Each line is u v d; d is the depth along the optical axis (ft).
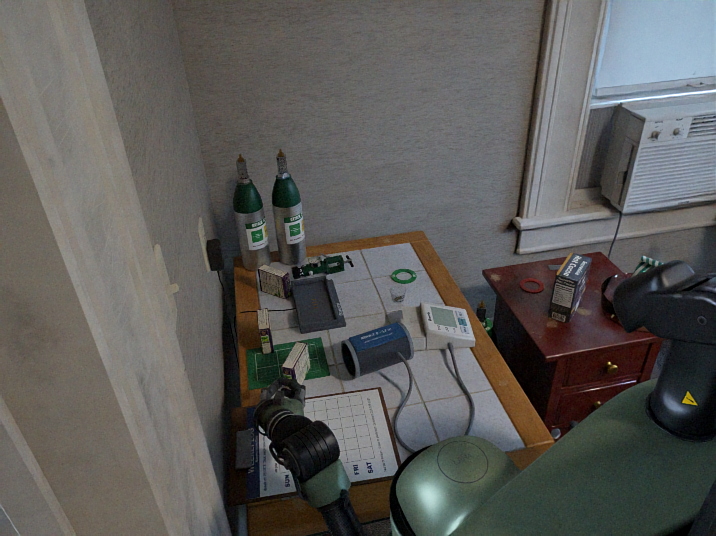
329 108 5.351
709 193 6.485
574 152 6.124
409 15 5.057
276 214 5.115
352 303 4.864
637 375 5.083
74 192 1.287
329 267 5.295
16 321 1.256
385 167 5.806
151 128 2.757
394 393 3.979
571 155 6.149
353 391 3.994
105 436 1.492
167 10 4.222
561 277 4.730
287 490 3.346
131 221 1.689
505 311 5.635
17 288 1.215
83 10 1.421
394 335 4.057
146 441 1.609
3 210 1.120
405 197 6.046
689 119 5.881
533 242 6.681
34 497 1.500
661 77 6.031
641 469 1.684
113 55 2.150
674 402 1.769
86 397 1.410
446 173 5.997
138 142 2.384
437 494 1.727
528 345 5.228
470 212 6.328
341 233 6.113
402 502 1.845
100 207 1.480
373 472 3.430
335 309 4.689
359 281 5.134
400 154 5.764
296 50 5.009
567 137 6.020
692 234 7.246
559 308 4.882
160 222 2.624
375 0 4.928
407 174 5.904
